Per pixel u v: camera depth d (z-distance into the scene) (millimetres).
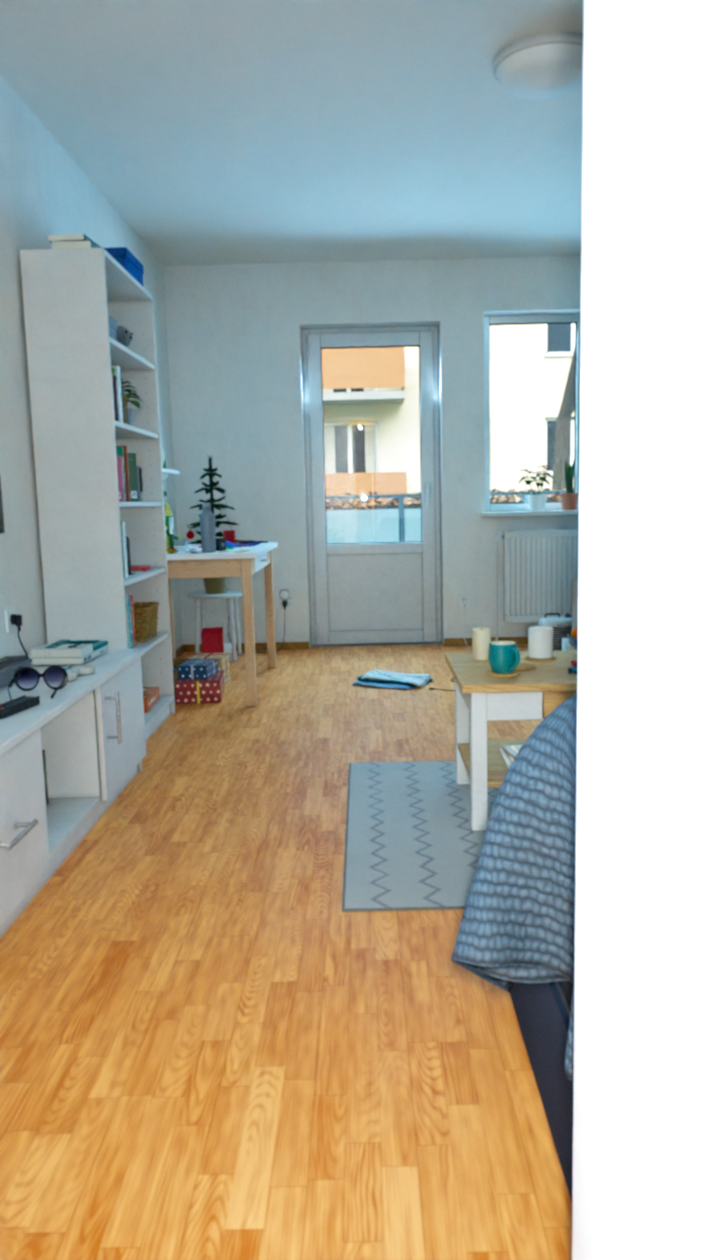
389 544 6140
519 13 2872
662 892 555
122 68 3171
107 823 2854
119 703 2884
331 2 2783
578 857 777
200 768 3423
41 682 2749
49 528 3428
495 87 3387
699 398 477
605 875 689
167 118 3590
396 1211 1271
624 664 626
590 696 723
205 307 5841
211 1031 1716
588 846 741
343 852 2573
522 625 6113
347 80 3302
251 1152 1394
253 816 2885
